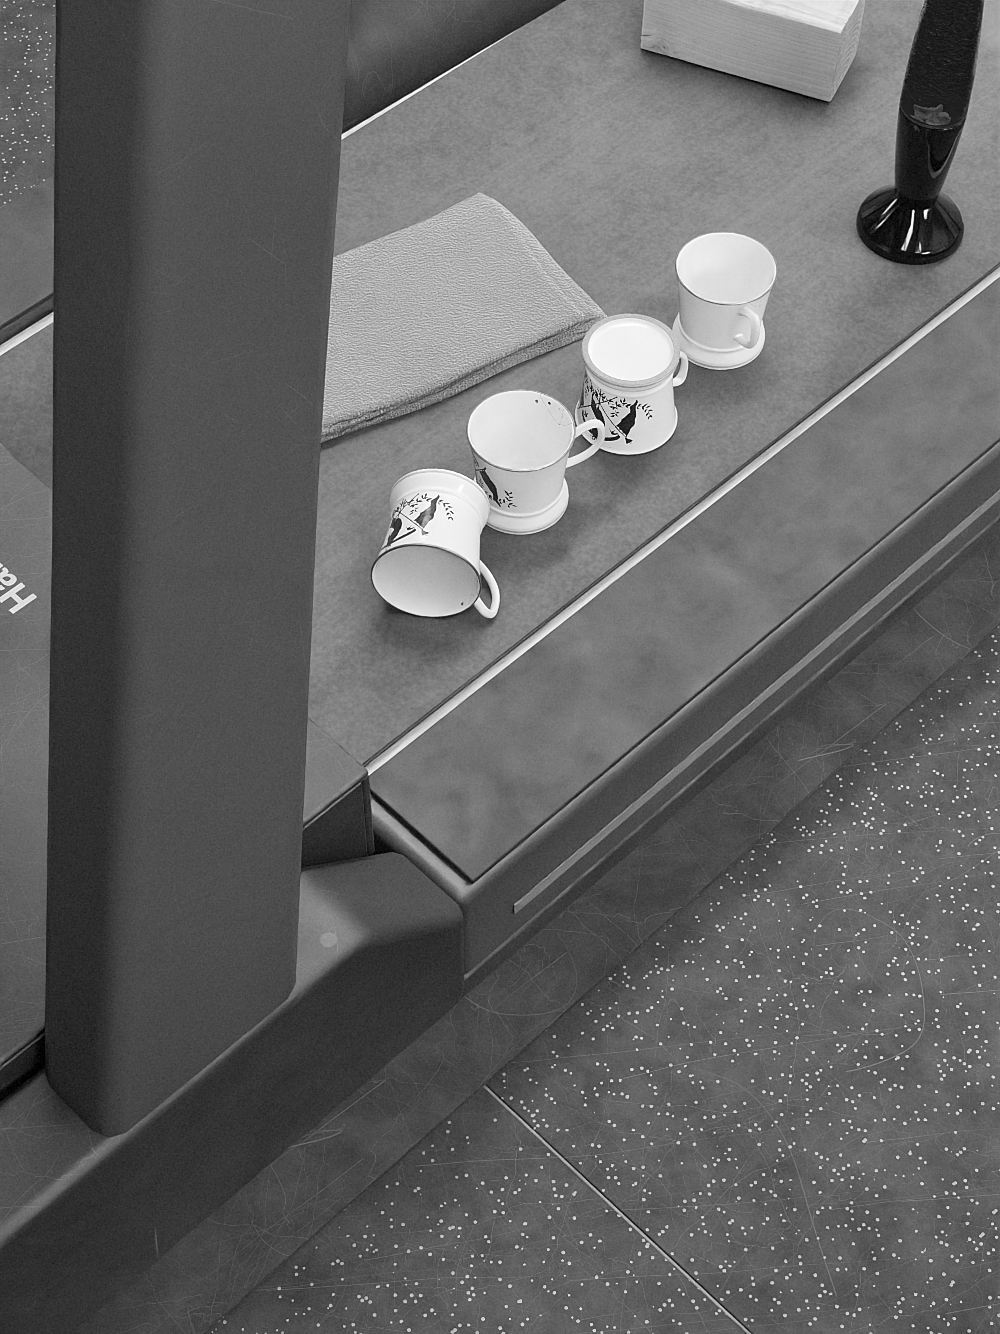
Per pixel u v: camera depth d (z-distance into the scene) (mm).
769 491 1977
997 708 2112
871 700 2109
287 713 1346
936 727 2099
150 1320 1761
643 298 2131
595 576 1939
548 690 1853
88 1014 1444
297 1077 1678
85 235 1033
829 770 2064
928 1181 1840
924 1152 1854
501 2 1097
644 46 2330
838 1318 1773
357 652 1890
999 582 2191
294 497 1209
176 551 1159
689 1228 1815
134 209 997
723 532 1950
